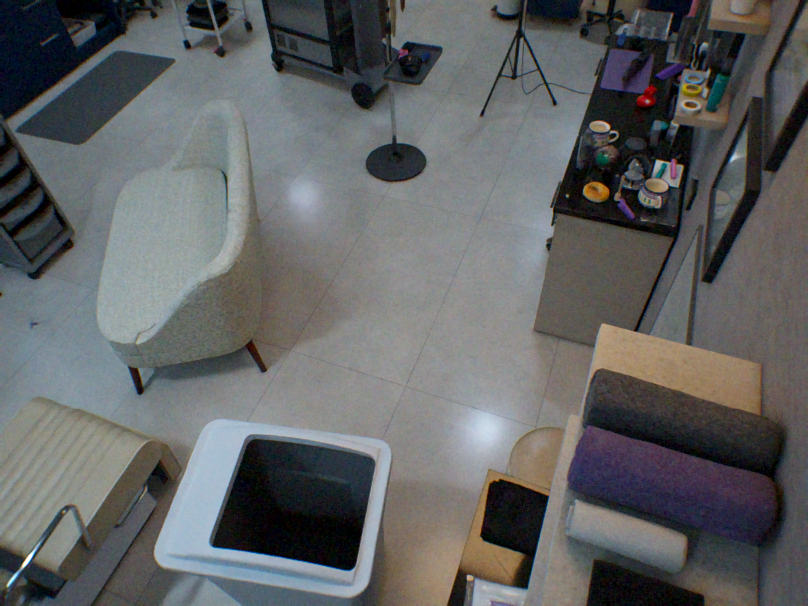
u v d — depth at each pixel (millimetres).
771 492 741
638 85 2777
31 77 4380
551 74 4372
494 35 4786
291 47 4356
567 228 2344
